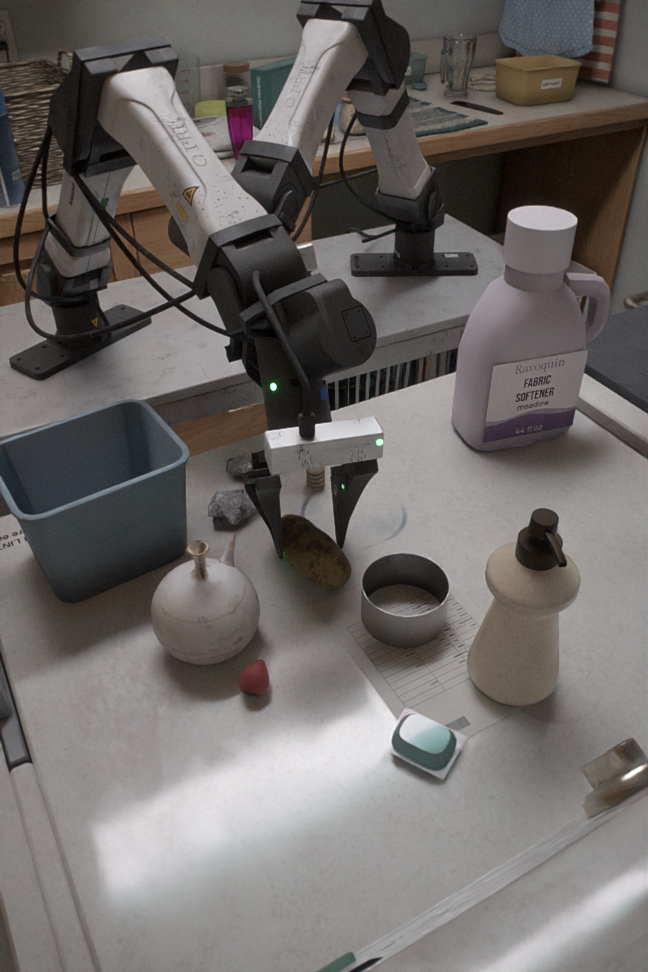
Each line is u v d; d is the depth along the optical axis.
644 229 2.422
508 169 2.847
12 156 1.535
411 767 0.581
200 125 1.926
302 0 0.874
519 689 0.598
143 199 1.657
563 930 0.327
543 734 0.601
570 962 0.317
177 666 0.657
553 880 0.347
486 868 0.521
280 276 0.666
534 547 0.540
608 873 0.346
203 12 2.101
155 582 0.733
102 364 1.028
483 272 1.236
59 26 1.954
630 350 1.044
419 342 1.116
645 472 0.852
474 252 1.298
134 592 0.724
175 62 0.706
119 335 1.075
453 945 0.327
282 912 0.500
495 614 0.586
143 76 0.686
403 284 1.204
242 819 0.551
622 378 0.989
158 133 0.671
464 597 0.712
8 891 0.511
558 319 0.795
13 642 0.678
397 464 0.869
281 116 0.851
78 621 0.697
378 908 0.502
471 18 2.492
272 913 0.500
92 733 0.607
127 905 0.504
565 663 0.653
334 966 0.413
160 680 0.646
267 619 0.696
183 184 0.665
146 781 0.574
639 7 2.179
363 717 0.616
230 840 0.539
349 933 0.490
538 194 2.753
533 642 0.576
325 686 0.639
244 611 0.631
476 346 0.818
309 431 0.594
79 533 0.662
